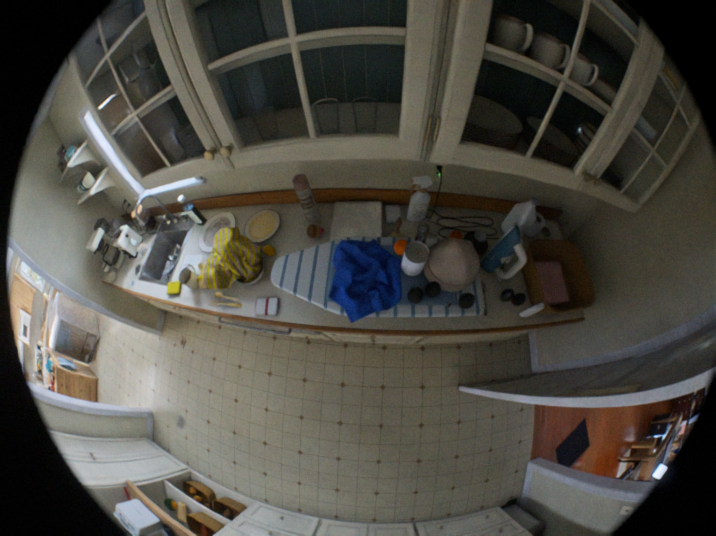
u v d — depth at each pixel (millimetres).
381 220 967
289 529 625
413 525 770
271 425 1291
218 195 1028
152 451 762
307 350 1585
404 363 1529
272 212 1037
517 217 840
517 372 1419
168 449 989
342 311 709
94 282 791
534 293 753
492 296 824
